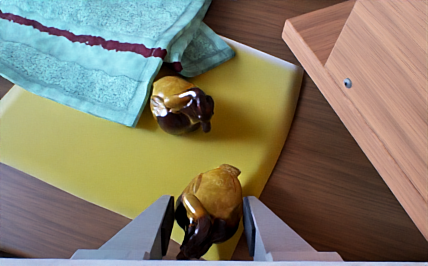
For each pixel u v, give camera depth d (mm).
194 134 199
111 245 105
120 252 96
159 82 192
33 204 179
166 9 239
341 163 191
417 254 165
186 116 176
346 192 182
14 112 208
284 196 181
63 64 222
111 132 200
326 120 206
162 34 213
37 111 208
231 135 199
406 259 164
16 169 190
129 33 218
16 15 245
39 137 198
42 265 76
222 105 210
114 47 217
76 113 207
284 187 184
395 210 177
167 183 183
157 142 196
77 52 225
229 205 153
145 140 197
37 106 210
